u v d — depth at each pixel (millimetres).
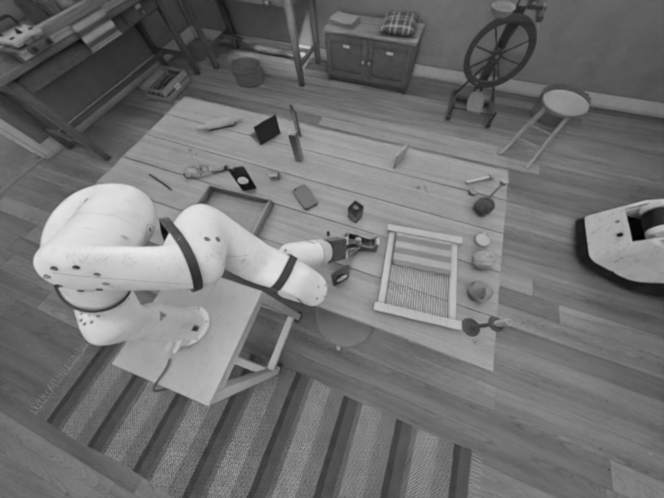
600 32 1814
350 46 2171
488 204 837
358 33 2063
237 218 916
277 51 2811
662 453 1135
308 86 2508
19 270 1664
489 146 2044
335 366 1336
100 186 332
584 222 1565
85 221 278
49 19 1647
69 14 1700
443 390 1272
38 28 1526
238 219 914
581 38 1873
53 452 1208
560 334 1374
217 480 1135
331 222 902
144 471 1161
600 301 1448
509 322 549
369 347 1374
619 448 1146
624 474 1106
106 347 1416
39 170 2083
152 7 2080
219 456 1174
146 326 518
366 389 1283
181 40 2382
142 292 1564
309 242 570
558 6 1773
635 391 1244
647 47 1800
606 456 1135
